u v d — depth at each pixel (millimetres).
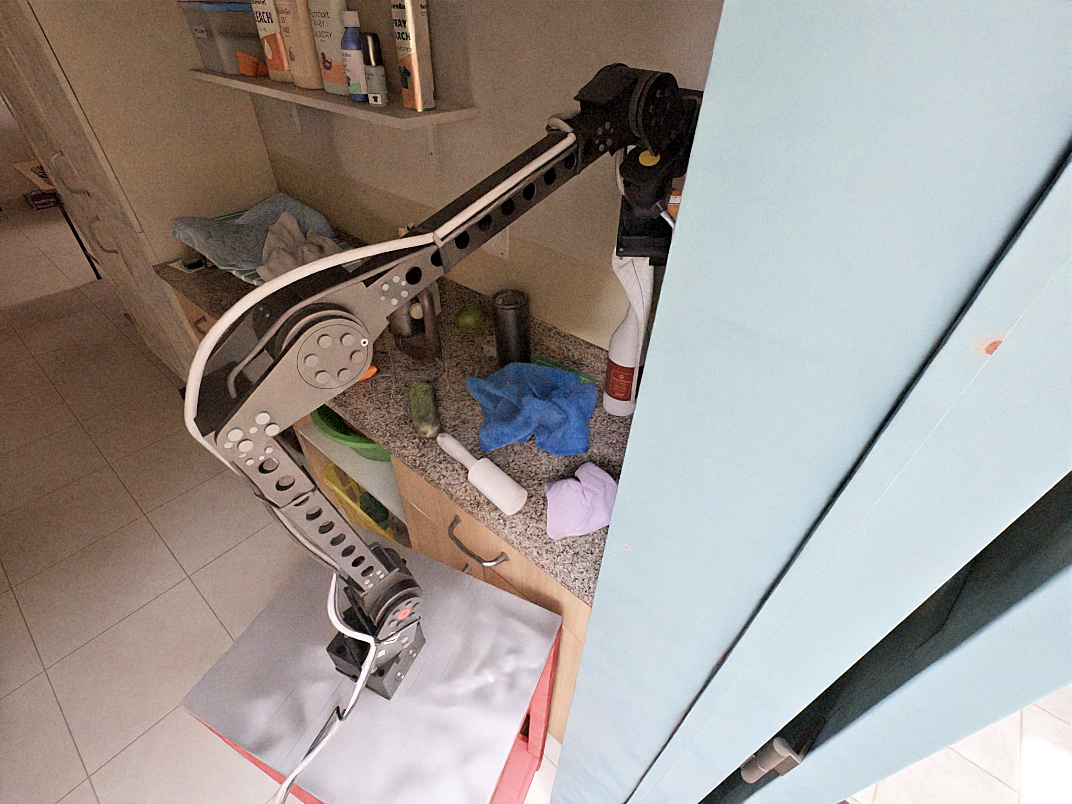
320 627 740
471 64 974
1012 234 181
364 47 920
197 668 1444
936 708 319
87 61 1266
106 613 1562
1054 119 161
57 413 2279
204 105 1493
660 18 722
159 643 1496
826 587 317
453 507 941
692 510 363
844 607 315
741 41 205
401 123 902
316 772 602
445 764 612
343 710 638
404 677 689
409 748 624
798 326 247
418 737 634
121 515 1852
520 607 774
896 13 172
